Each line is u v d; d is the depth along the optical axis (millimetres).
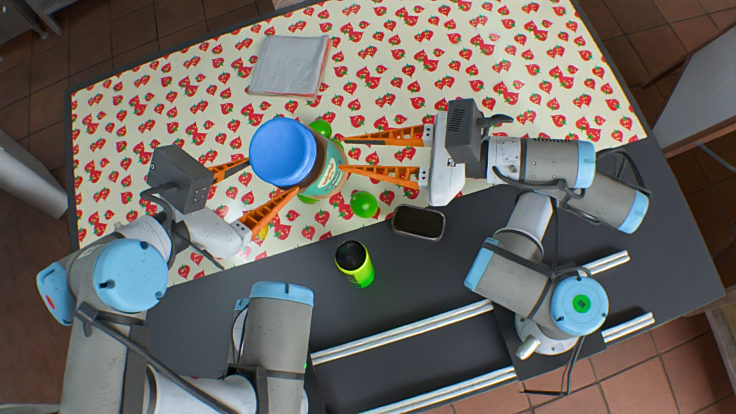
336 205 1061
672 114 1448
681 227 965
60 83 2286
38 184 1813
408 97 1124
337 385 947
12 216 1519
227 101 1174
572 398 1602
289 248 1042
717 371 1556
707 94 1285
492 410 1624
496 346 938
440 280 991
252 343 555
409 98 1123
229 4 2304
